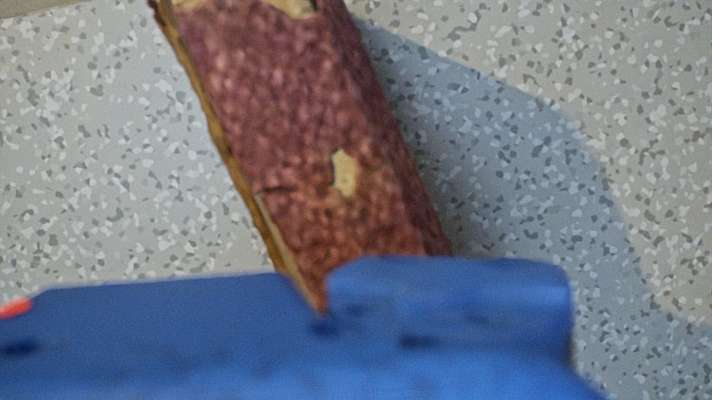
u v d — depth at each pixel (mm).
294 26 95
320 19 95
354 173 98
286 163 97
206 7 94
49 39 189
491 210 195
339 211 98
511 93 191
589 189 194
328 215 98
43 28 188
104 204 195
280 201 98
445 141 193
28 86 191
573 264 198
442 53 189
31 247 197
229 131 97
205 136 193
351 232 98
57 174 194
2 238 197
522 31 188
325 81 96
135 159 194
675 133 192
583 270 198
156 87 191
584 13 187
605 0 187
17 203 195
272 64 95
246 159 98
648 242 197
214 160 194
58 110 192
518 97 191
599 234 196
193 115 192
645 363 202
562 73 190
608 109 191
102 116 192
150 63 190
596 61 189
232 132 97
